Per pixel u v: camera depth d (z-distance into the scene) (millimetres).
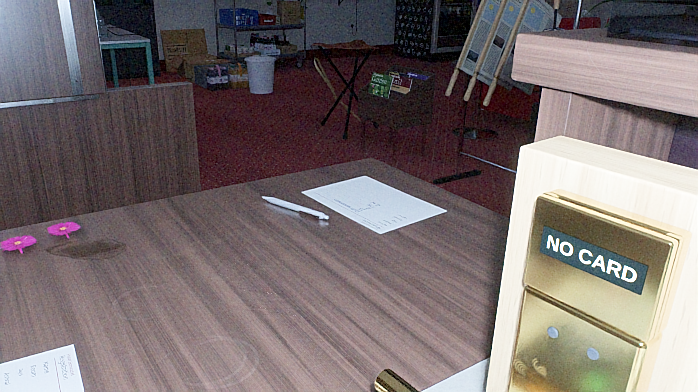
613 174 292
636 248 268
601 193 299
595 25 5053
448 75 6623
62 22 1603
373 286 706
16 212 1716
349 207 939
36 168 1708
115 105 1779
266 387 532
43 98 1632
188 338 600
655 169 297
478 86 4099
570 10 9400
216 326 621
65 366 553
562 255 301
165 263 750
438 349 591
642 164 305
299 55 6780
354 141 4000
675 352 287
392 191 1010
